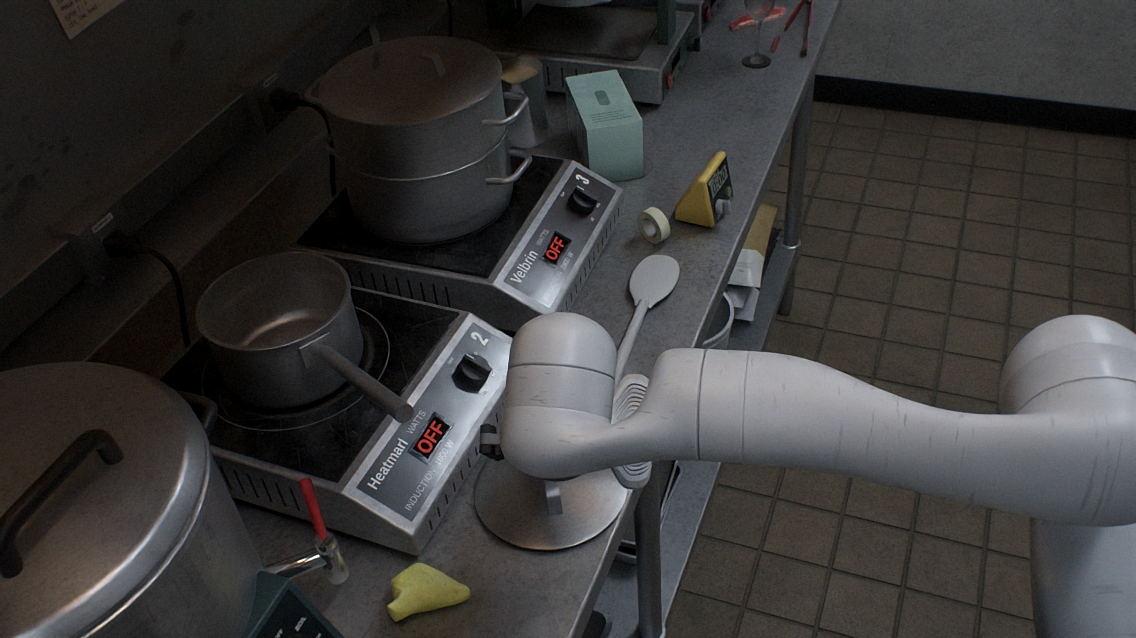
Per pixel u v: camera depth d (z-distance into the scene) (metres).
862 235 3.059
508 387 0.644
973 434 0.555
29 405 0.926
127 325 1.410
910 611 2.106
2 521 0.769
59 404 0.926
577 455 0.615
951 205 3.141
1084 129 3.383
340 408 1.246
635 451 0.617
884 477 0.590
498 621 1.125
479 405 1.289
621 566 1.952
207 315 1.258
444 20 2.091
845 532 2.263
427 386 1.277
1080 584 0.658
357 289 1.426
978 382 2.576
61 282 1.282
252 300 1.331
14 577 0.787
